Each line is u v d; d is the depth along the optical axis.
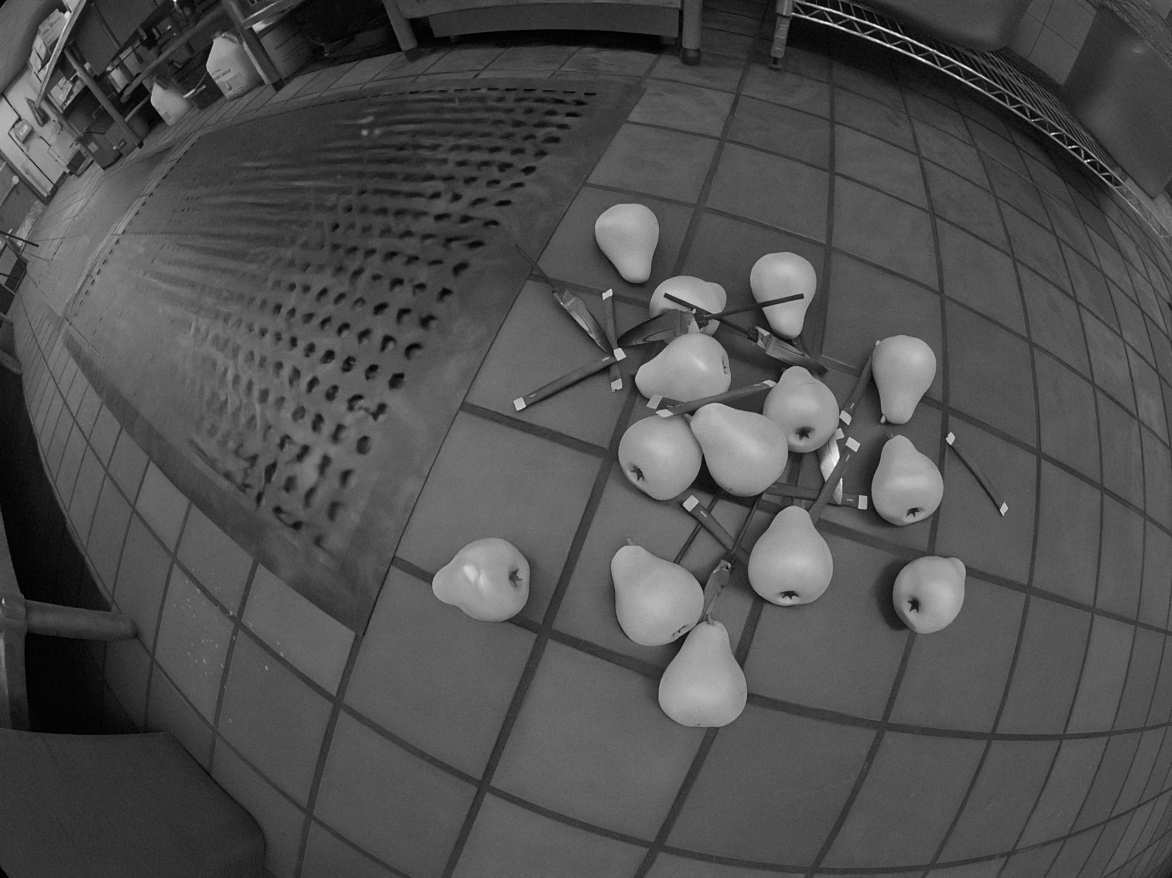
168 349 0.503
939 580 0.264
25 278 1.208
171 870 0.124
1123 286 0.396
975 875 0.185
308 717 0.324
